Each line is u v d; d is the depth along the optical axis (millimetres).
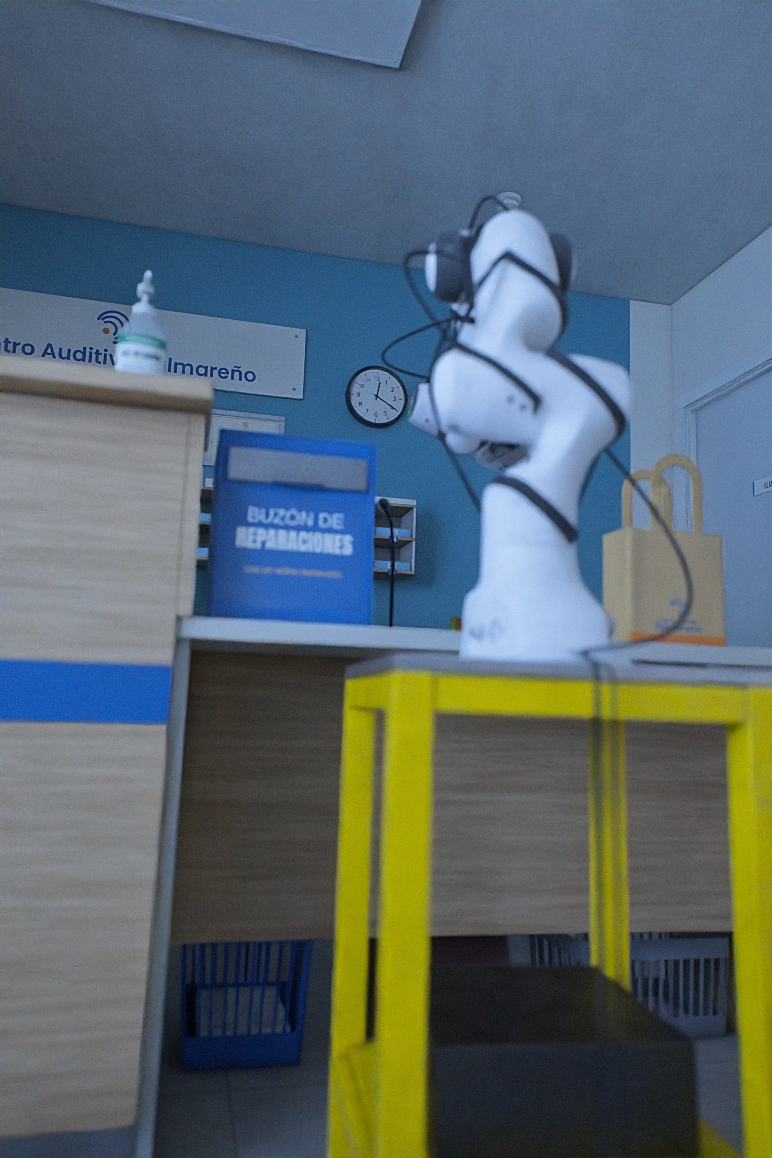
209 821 1506
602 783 1158
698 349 3954
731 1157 843
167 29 2601
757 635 3474
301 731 1564
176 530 1213
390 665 808
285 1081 1464
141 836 1146
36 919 1105
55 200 3510
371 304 3859
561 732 1677
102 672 1160
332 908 1532
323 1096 1414
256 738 1544
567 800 1660
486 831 1615
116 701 1159
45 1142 1095
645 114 2889
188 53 2690
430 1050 829
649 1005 1707
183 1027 1493
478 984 994
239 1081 1459
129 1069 1106
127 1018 1113
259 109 2923
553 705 805
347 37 2553
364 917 1085
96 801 1140
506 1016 897
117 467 1207
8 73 2816
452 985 986
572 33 2560
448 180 3271
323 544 1322
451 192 3345
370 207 3463
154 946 1163
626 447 4051
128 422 1220
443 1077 808
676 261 3805
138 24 2588
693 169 3169
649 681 822
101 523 1192
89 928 1117
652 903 1670
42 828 1121
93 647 1166
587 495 3970
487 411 1000
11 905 1101
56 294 3547
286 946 2237
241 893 1501
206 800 1509
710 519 3835
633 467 4044
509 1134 810
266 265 3772
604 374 1018
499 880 1608
